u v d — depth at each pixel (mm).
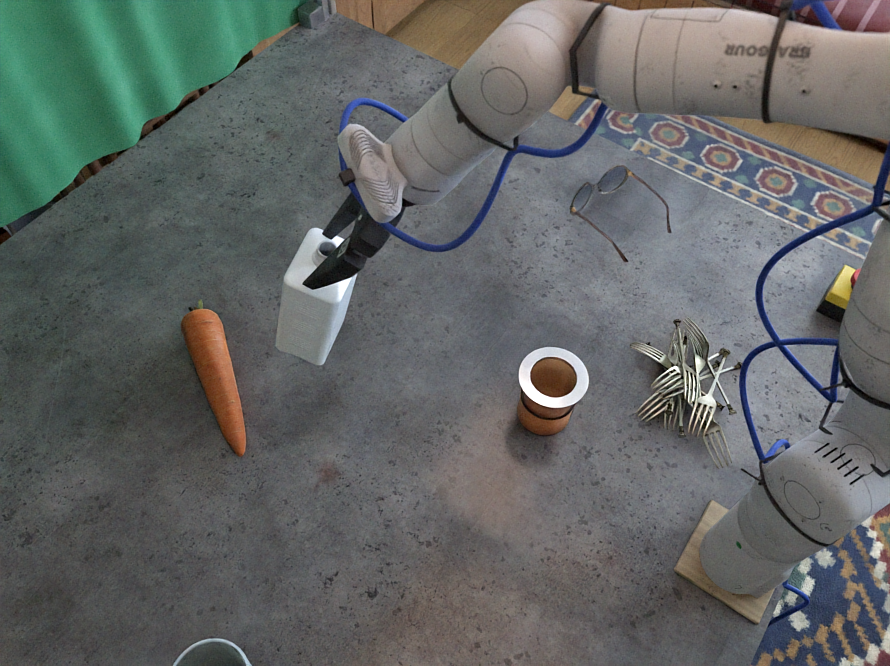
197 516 994
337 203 1300
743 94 478
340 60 1510
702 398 1063
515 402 1095
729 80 477
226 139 1381
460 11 3011
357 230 715
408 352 1138
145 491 1011
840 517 683
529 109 544
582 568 966
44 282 1197
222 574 953
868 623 1748
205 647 828
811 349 1154
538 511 1006
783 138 2642
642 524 999
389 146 664
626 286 1214
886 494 690
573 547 980
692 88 492
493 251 1248
